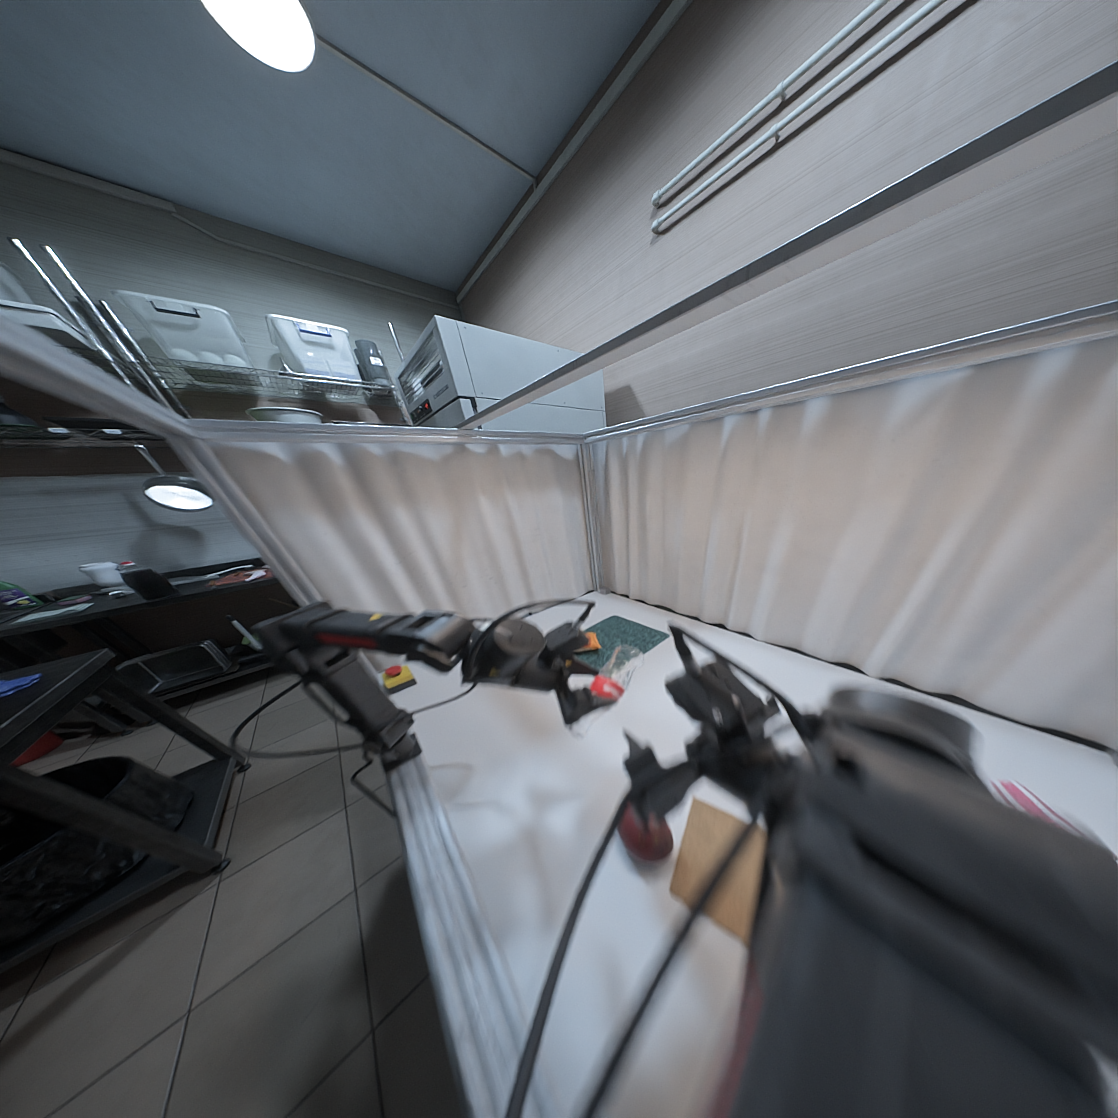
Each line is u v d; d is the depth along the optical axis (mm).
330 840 992
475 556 1003
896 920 72
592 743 610
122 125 1142
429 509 848
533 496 1052
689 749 213
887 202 188
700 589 1034
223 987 706
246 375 1575
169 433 482
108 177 1314
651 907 373
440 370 1338
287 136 1217
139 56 973
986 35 647
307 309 1827
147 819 893
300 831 1026
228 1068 604
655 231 1204
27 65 973
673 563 1061
